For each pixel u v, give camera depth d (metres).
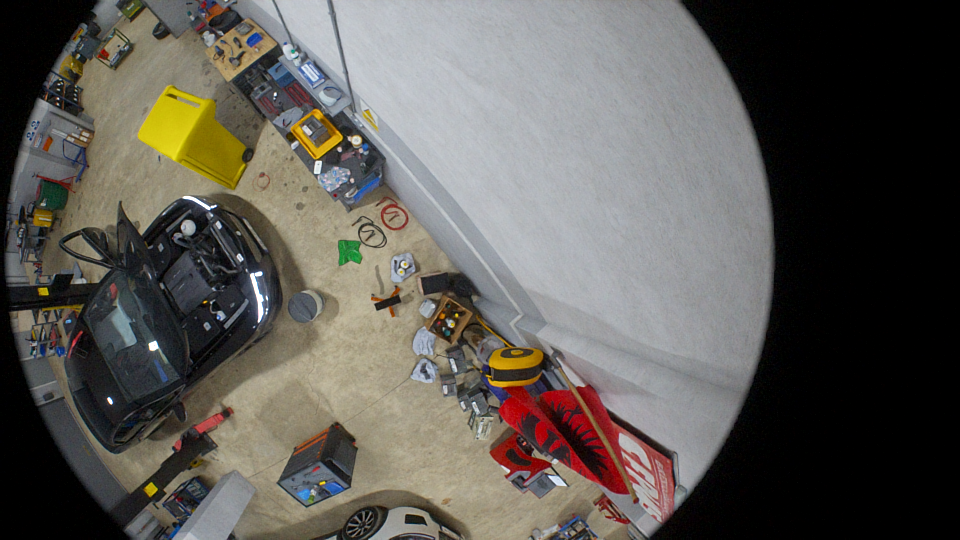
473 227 1.878
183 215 2.671
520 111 0.730
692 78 0.217
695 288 0.461
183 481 3.308
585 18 0.333
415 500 3.332
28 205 2.465
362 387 3.391
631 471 1.590
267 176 3.462
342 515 3.317
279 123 2.624
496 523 3.306
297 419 3.373
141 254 1.608
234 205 3.455
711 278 0.391
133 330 2.354
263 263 2.856
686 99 0.259
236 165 3.273
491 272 2.182
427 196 2.231
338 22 1.161
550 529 3.253
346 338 3.409
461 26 0.634
